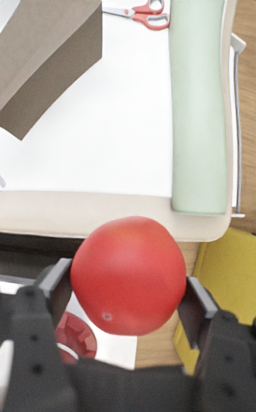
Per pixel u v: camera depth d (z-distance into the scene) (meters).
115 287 0.082
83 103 0.404
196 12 0.354
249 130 1.204
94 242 0.092
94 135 0.416
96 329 0.466
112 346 0.478
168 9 0.405
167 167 0.446
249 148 1.216
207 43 0.357
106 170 0.428
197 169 0.391
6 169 0.392
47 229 0.424
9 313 0.061
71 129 0.407
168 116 0.435
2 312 0.060
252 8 1.119
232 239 0.897
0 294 0.065
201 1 0.350
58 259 0.855
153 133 0.434
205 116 0.374
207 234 0.480
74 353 0.377
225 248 0.941
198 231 0.475
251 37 1.138
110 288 0.082
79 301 0.092
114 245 0.086
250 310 0.664
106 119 0.416
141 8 0.385
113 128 0.420
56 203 0.419
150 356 1.260
